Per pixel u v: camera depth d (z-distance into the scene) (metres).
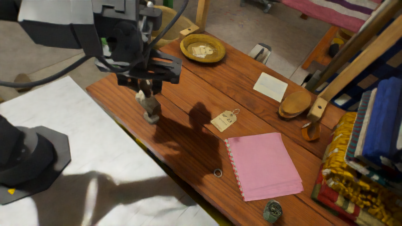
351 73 0.555
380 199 0.378
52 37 0.206
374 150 0.313
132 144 0.579
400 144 0.261
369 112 0.406
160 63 0.341
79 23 0.197
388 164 0.313
